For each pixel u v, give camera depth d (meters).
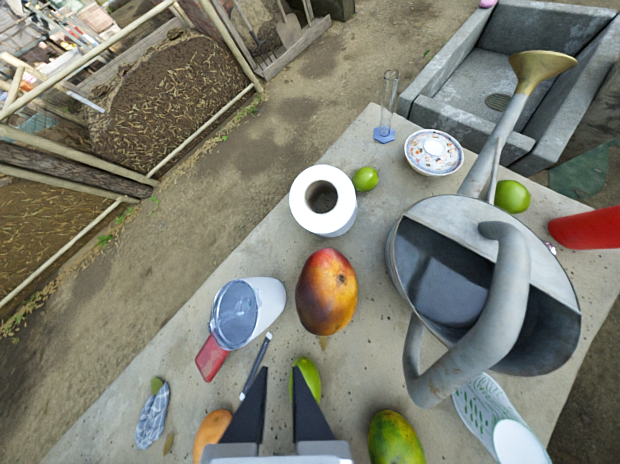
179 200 1.475
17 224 1.169
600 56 0.727
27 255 1.277
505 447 0.245
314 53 1.936
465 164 0.510
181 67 1.331
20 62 1.414
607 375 0.645
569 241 0.370
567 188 0.903
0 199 1.068
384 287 0.430
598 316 0.336
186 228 1.342
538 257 0.242
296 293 0.392
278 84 1.846
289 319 0.447
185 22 1.937
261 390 0.152
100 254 1.421
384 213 0.503
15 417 1.046
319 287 0.361
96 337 1.142
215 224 1.298
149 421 0.413
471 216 0.279
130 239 1.416
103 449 0.421
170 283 1.184
